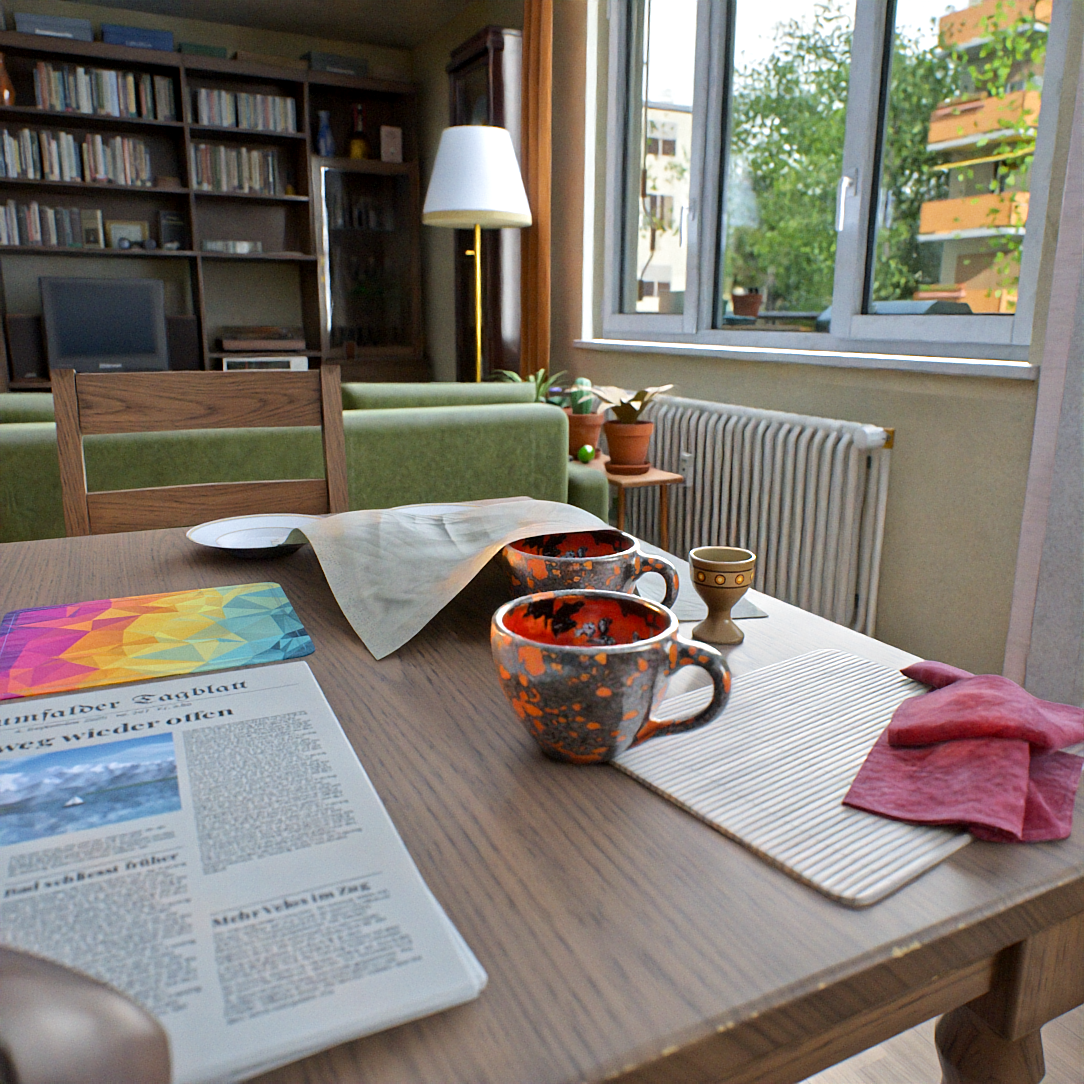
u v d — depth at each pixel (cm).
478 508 78.7
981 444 208.5
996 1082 49.4
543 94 341.4
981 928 36.0
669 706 54.0
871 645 65.2
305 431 215.2
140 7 448.3
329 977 30.4
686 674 59.6
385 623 64.6
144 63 445.4
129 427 127.0
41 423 199.6
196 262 452.5
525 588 61.8
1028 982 46.6
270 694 53.0
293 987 29.9
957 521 216.3
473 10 436.2
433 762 47.6
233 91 480.6
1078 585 188.7
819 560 241.8
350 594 67.1
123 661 60.8
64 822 39.5
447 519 76.0
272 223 502.4
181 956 31.3
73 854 37.2
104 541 93.1
